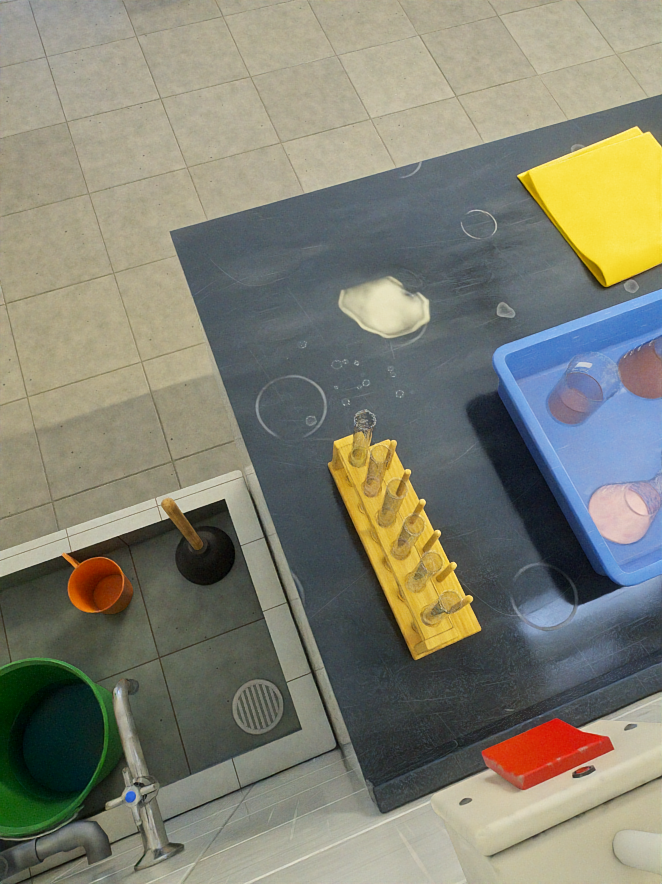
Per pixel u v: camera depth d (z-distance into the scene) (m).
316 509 0.661
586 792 0.203
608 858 0.198
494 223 0.801
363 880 0.353
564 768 0.225
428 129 2.058
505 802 0.217
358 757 0.578
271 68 2.137
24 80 2.086
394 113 2.082
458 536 0.655
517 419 0.683
